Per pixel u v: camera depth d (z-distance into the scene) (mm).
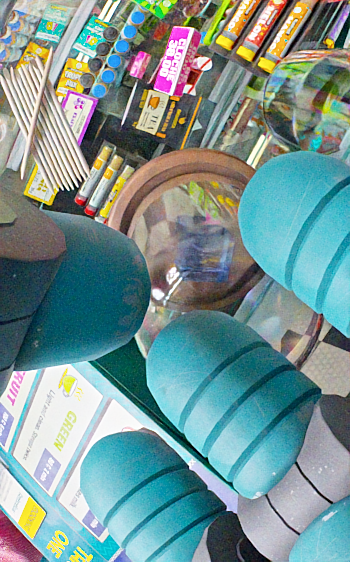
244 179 372
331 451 66
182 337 87
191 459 296
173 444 302
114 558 352
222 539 85
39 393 364
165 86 325
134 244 96
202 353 84
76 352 83
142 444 103
